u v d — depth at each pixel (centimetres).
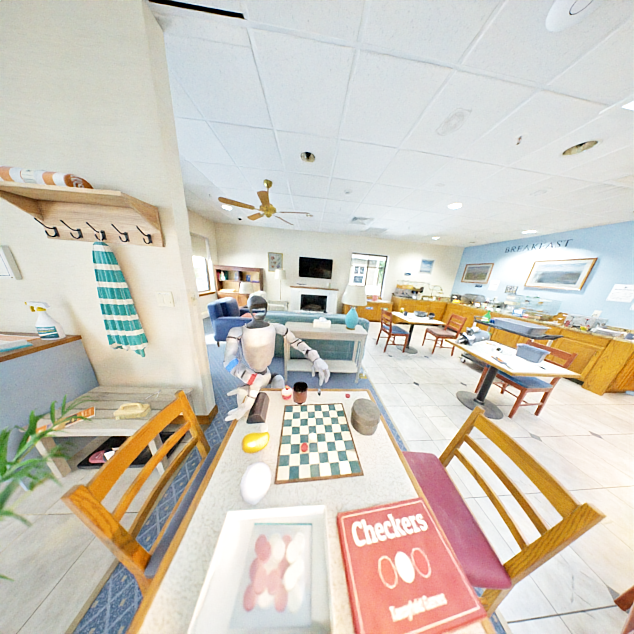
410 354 313.4
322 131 134.6
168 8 73.4
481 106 104.8
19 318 107.4
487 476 119.3
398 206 264.5
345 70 92.2
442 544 40.5
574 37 71.9
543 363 156.3
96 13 70.4
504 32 72.7
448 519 64.4
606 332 225.9
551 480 51.4
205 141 154.3
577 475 123.4
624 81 85.1
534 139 124.3
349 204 273.0
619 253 246.7
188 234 108.7
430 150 145.0
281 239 472.8
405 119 118.5
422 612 31.6
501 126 116.7
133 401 110.3
